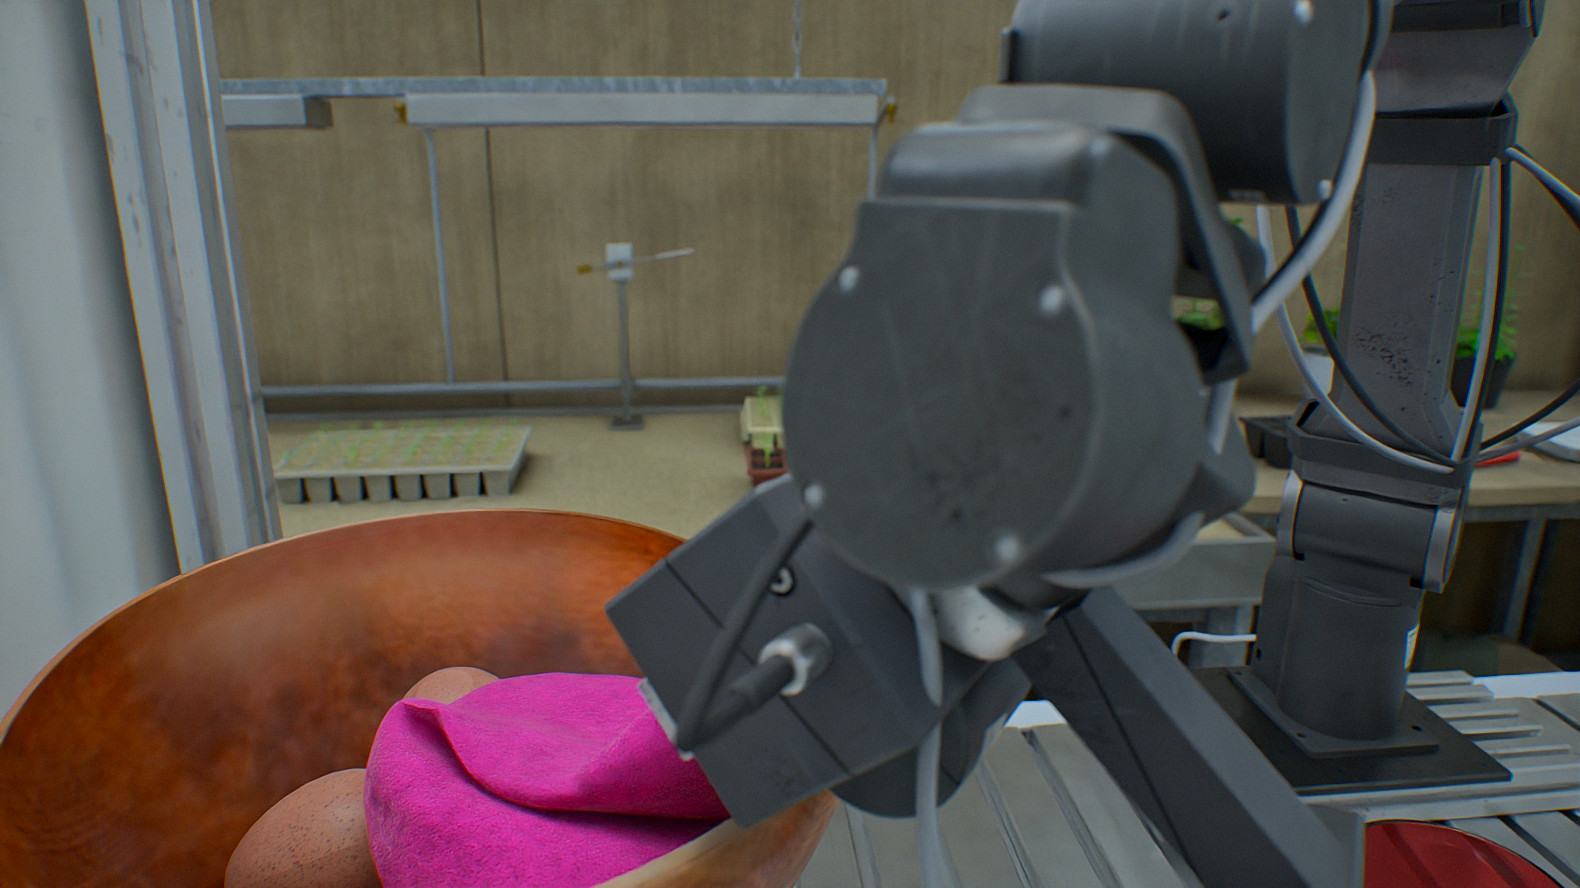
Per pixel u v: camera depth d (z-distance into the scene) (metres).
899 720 0.196
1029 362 0.140
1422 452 0.444
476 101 1.338
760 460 1.433
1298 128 0.177
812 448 0.165
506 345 1.880
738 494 1.439
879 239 0.157
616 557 0.483
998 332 0.143
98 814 0.335
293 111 1.320
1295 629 0.543
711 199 1.838
